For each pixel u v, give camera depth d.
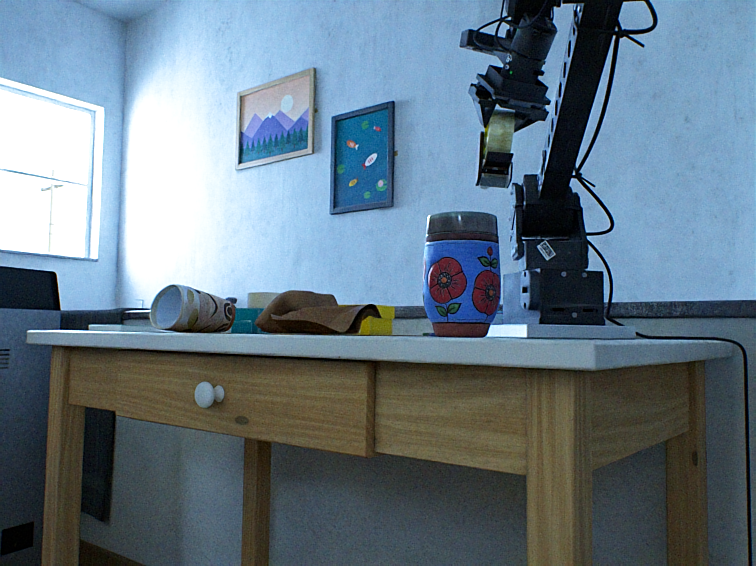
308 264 3.069
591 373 0.633
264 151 3.300
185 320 0.965
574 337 0.758
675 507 0.916
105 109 4.078
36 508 1.948
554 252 0.803
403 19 2.808
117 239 4.113
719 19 2.033
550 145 0.734
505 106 1.017
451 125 2.622
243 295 3.342
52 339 1.089
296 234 3.131
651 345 0.645
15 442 1.893
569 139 0.718
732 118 1.993
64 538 1.116
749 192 1.952
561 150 0.735
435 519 1.274
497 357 0.580
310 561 1.469
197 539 1.720
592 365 0.528
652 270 2.110
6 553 1.863
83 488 2.057
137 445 1.917
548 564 0.571
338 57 3.032
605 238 2.211
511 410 0.614
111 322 1.999
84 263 3.942
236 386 0.833
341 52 3.022
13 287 1.912
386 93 2.841
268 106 3.302
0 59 3.607
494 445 0.623
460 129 2.595
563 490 0.567
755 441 0.948
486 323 0.684
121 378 0.998
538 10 1.008
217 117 3.566
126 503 1.933
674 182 2.085
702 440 0.916
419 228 2.688
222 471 1.674
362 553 1.379
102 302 4.023
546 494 0.576
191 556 1.731
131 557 1.901
